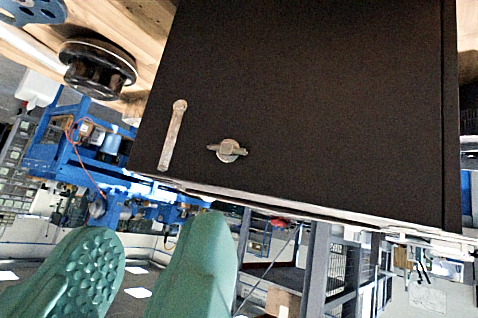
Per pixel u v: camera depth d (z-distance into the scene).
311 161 0.115
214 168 0.121
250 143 0.122
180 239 0.078
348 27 0.131
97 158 5.102
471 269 5.071
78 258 0.087
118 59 0.230
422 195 0.104
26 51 0.249
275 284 1.348
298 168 0.115
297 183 0.113
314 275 1.230
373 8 0.132
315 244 1.273
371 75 0.122
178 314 0.057
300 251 6.884
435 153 0.107
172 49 0.145
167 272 0.069
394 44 0.125
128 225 5.774
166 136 0.130
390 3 0.132
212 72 0.136
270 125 0.123
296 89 0.126
